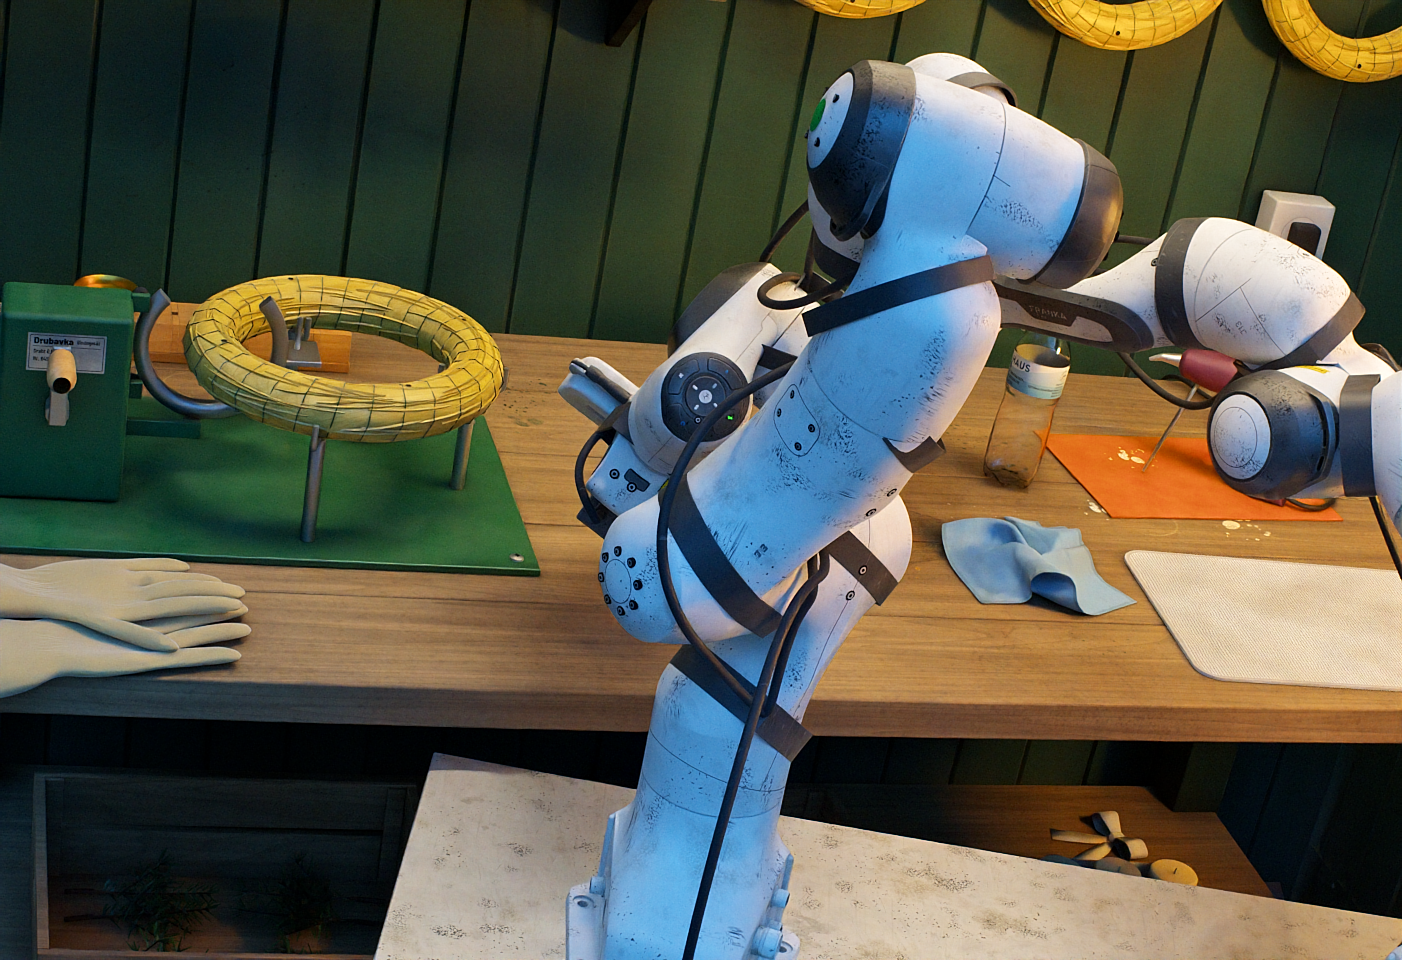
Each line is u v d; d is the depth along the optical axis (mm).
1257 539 2621
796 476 1669
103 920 2596
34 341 2138
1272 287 1998
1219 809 3409
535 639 2159
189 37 2583
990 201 1593
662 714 1826
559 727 2104
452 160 2714
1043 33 2811
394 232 2736
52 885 2633
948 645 2283
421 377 2622
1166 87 2878
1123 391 2945
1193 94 2891
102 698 1988
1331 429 1917
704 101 2753
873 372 1600
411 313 2372
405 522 2298
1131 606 2423
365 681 2045
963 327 1580
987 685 2226
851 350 1607
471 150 2713
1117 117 2883
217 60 2598
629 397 2090
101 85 2579
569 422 2584
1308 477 1936
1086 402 2891
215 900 2666
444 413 2203
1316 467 1929
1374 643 2434
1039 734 2230
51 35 2541
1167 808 3222
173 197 2660
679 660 1841
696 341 1938
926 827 3082
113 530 2183
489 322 2813
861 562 1784
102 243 2660
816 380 1637
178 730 2959
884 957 1946
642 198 2789
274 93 2634
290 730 2999
